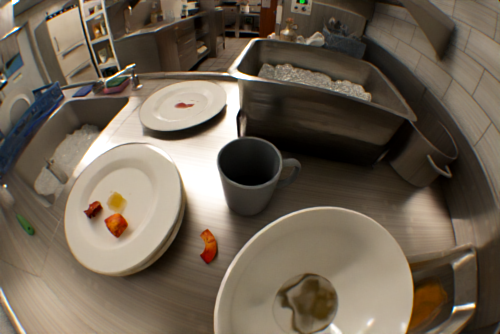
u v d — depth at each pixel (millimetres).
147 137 369
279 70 404
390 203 285
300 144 326
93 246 179
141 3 1418
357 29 808
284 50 396
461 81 217
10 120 271
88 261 163
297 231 126
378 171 332
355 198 293
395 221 261
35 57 1226
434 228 242
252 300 110
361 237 117
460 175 238
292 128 300
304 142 320
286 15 868
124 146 290
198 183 303
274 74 395
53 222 222
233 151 255
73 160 490
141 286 193
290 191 300
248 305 106
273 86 244
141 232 203
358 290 111
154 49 1428
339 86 370
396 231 249
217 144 359
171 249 233
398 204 283
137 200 242
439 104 317
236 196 221
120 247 186
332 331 96
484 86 131
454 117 271
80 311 140
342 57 370
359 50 728
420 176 283
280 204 285
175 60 1808
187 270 217
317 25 873
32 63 1237
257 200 226
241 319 96
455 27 160
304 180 314
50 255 180
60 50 1396
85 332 107
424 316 134
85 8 1409
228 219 267
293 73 389
